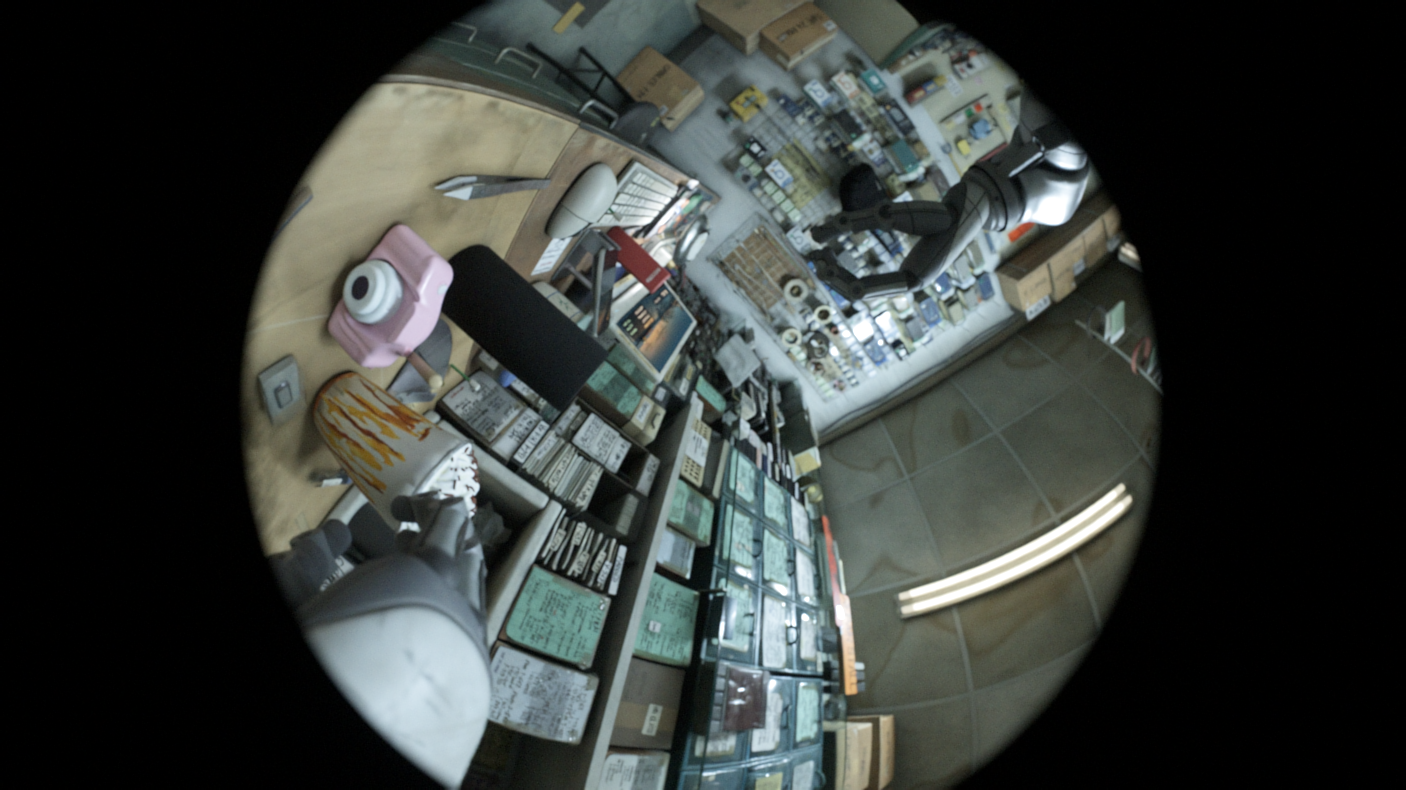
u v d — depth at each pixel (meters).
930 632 0.862
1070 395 0.865
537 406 0.460
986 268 1.170
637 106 0.578
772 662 0.510
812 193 1.174
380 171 0.066
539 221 0.249
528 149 0.149
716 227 1.375
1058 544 0.616
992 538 0.909
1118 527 0.402
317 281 0.069
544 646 0.268
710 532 0.608
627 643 0.337
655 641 0.381
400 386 0.206
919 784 0.358
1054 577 0.574
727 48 0.784
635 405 0.635
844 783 0.344
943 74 0.604
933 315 1.338
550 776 0.191
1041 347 1.124
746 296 1.590
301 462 0.105
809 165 1.024
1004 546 0.840
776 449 1.205
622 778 0.199
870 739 0.514
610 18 0.457
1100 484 0.566
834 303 1.523
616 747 0.247
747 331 1.471
